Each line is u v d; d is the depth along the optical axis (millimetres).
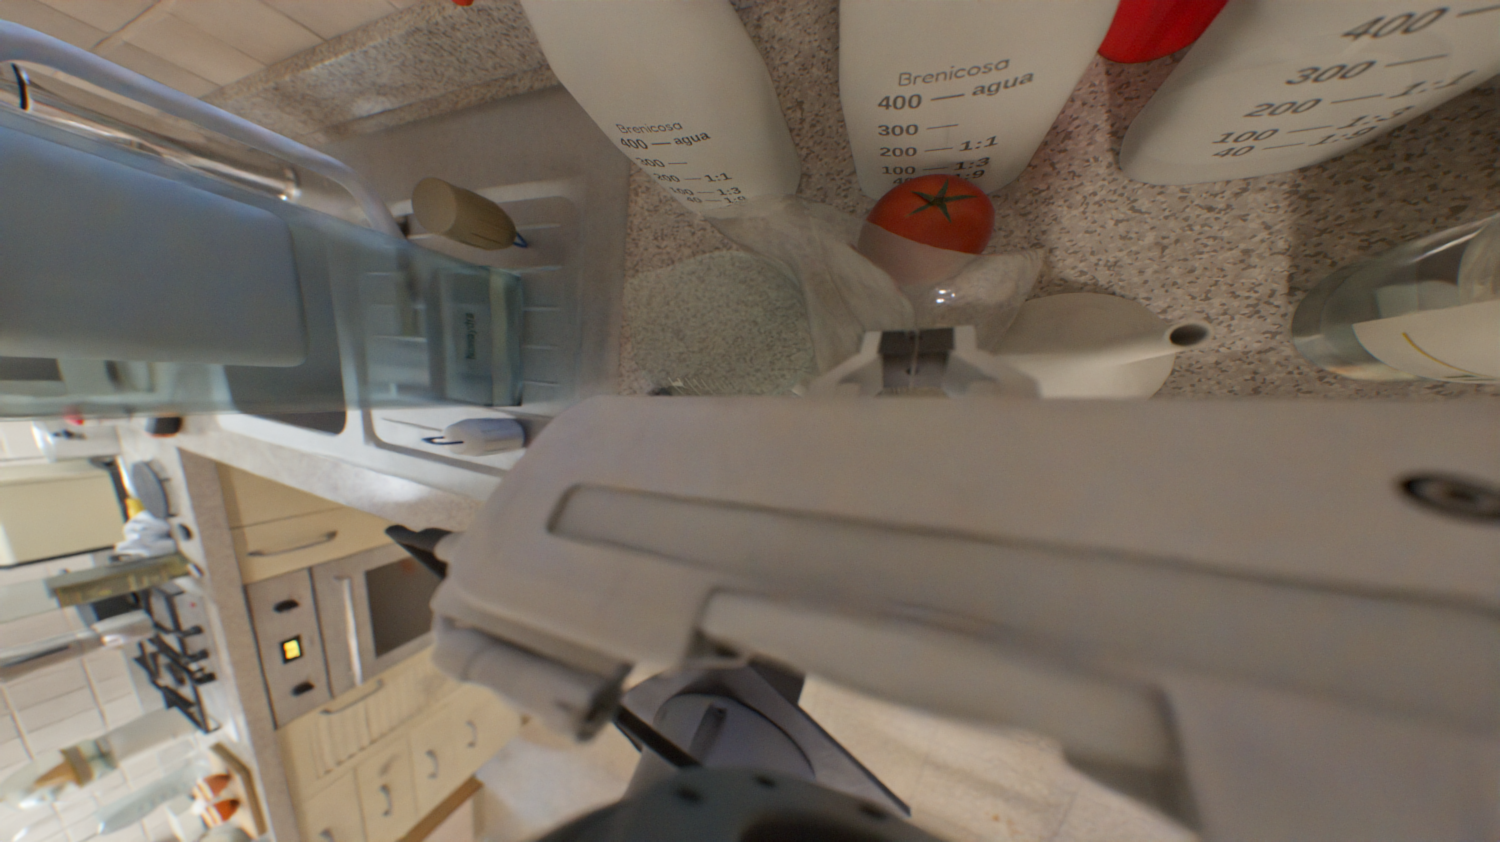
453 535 98
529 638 72
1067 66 123
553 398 346
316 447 517
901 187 175
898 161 174
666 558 66
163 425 676
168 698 993
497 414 378
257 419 568
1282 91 120
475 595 69
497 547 75
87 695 1032
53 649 750
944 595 50
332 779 1138
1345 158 156
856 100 146
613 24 124
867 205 222
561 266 315
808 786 66
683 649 52
